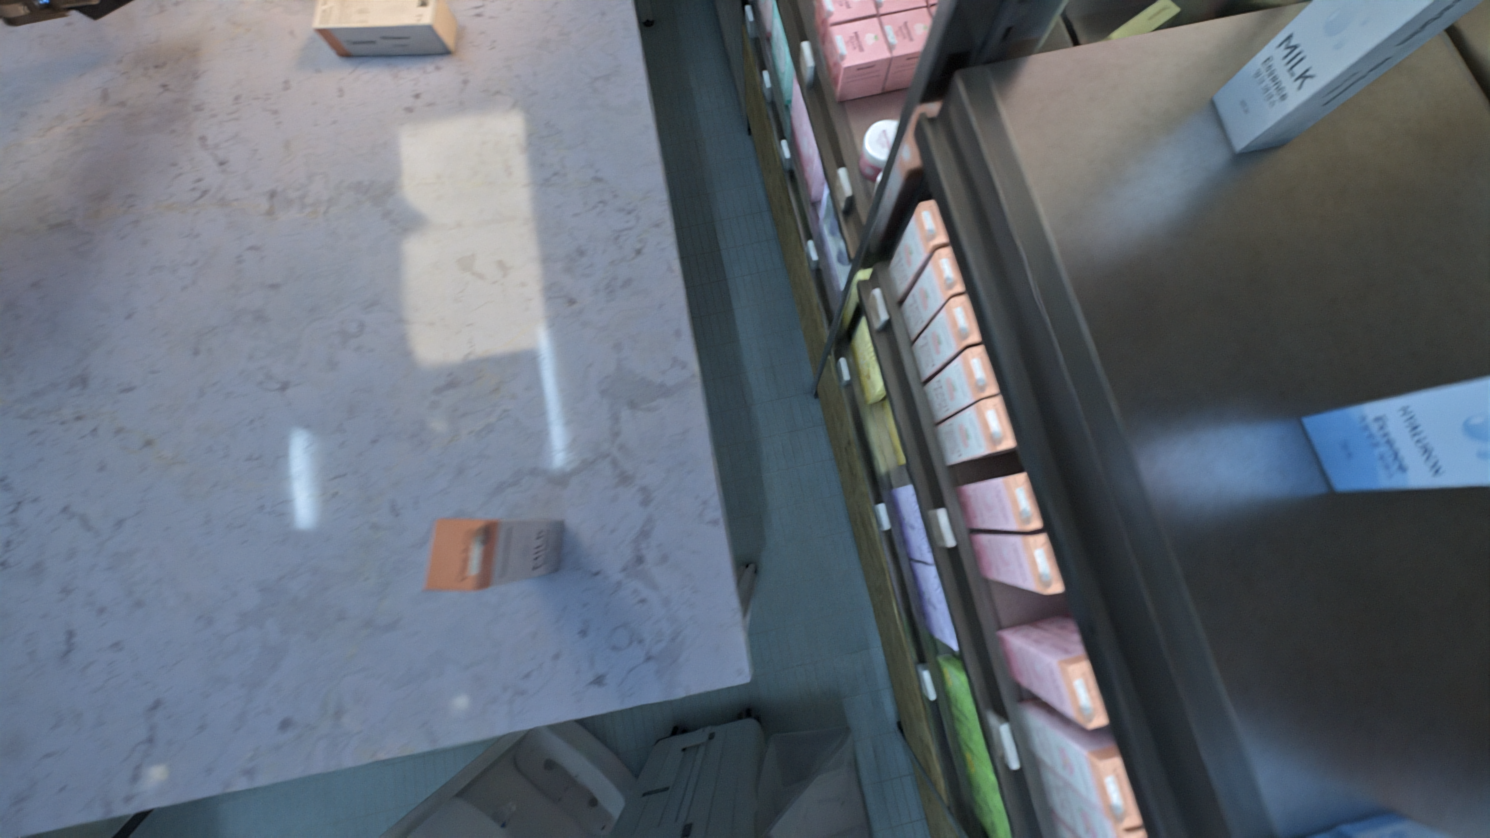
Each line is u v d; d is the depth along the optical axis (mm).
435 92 642
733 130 1628
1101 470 332
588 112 634
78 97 644
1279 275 360
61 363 569
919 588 888
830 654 1297
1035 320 366
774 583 1334
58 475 542
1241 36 404
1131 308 356
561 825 1103
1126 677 348
